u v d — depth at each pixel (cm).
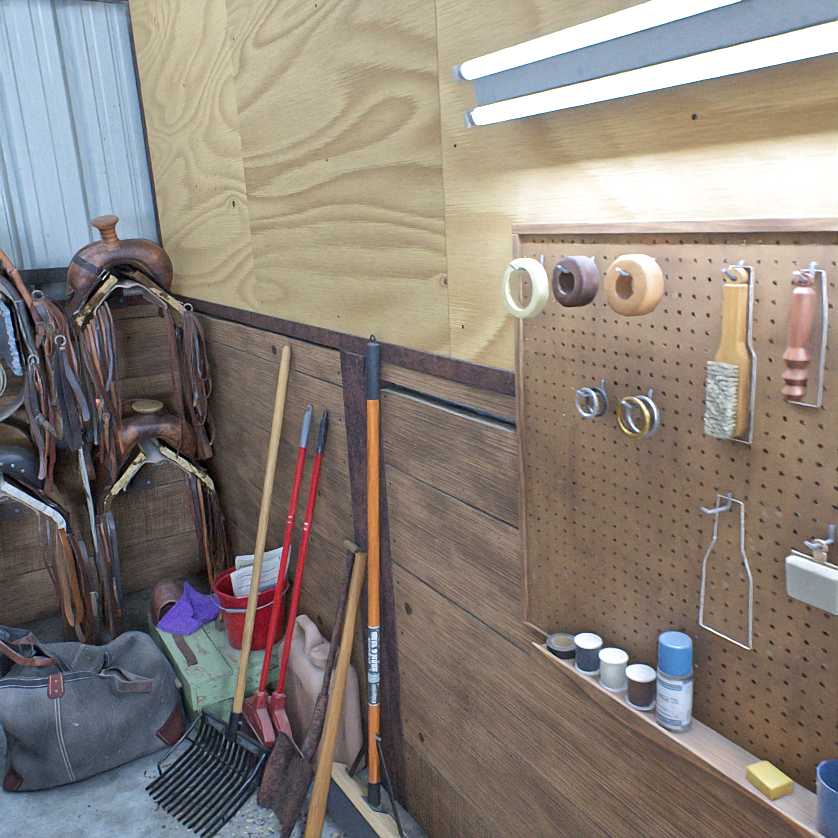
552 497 149.5
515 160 146.6
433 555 200.3
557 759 169.3
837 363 97.2
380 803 247.1
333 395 236.2
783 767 115.1
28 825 247.4
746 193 107.4
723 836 132.3
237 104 260.7
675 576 126.2
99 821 247.0
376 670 222.0
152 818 246.8
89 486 347.2
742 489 112.3
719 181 110.6
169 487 397.9
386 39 177.0
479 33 149.2
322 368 239.7
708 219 108.7
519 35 140.0
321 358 239.0
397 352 196.9
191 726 268.8
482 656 188.3
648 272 113.0
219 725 264.3
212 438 341.1
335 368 231.6
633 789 149.7
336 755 254.1
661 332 119.8
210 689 275.0
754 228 102.9
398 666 230.6
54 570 302.2
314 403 249.9
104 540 311.8
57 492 334.3
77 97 353.2
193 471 325.7
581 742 161.0
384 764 224.2
